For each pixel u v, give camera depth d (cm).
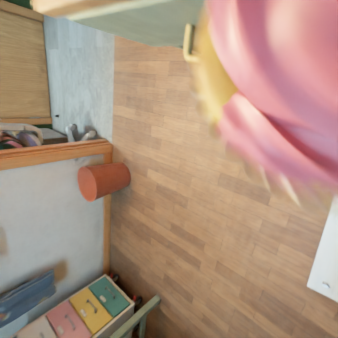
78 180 145.0
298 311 93.1
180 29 26.6
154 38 33.2
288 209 87.4
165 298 153.7
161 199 136.1
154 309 165.6
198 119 107.0
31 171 123.6
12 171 116.4
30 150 123.4
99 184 131.8
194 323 138.6
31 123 207.3
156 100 122.7
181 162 119.6
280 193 88.3
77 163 143.7
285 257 92.1
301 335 94.5
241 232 103.6
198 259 125.4
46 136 187.8
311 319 90.3
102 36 142.8
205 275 124.3
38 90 204.5
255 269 102.5
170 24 25.1
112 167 144.2
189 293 136.2
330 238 78.8
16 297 131.7
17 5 174.8
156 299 156.1
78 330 140.9
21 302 136.3
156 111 124.3
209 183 110.2
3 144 125.9
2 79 182.8
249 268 104.5
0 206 117.5
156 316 165.7
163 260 146.8
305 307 90.9
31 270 143.3
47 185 133.1
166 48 111.2
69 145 139.8
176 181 124.8
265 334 106.0
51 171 132.2
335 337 85.9
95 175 131.4
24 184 123.0
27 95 199.3
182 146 116.9
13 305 131.9
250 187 96.2
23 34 184.0
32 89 200.7
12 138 139.3
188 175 118.1
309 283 86.6
